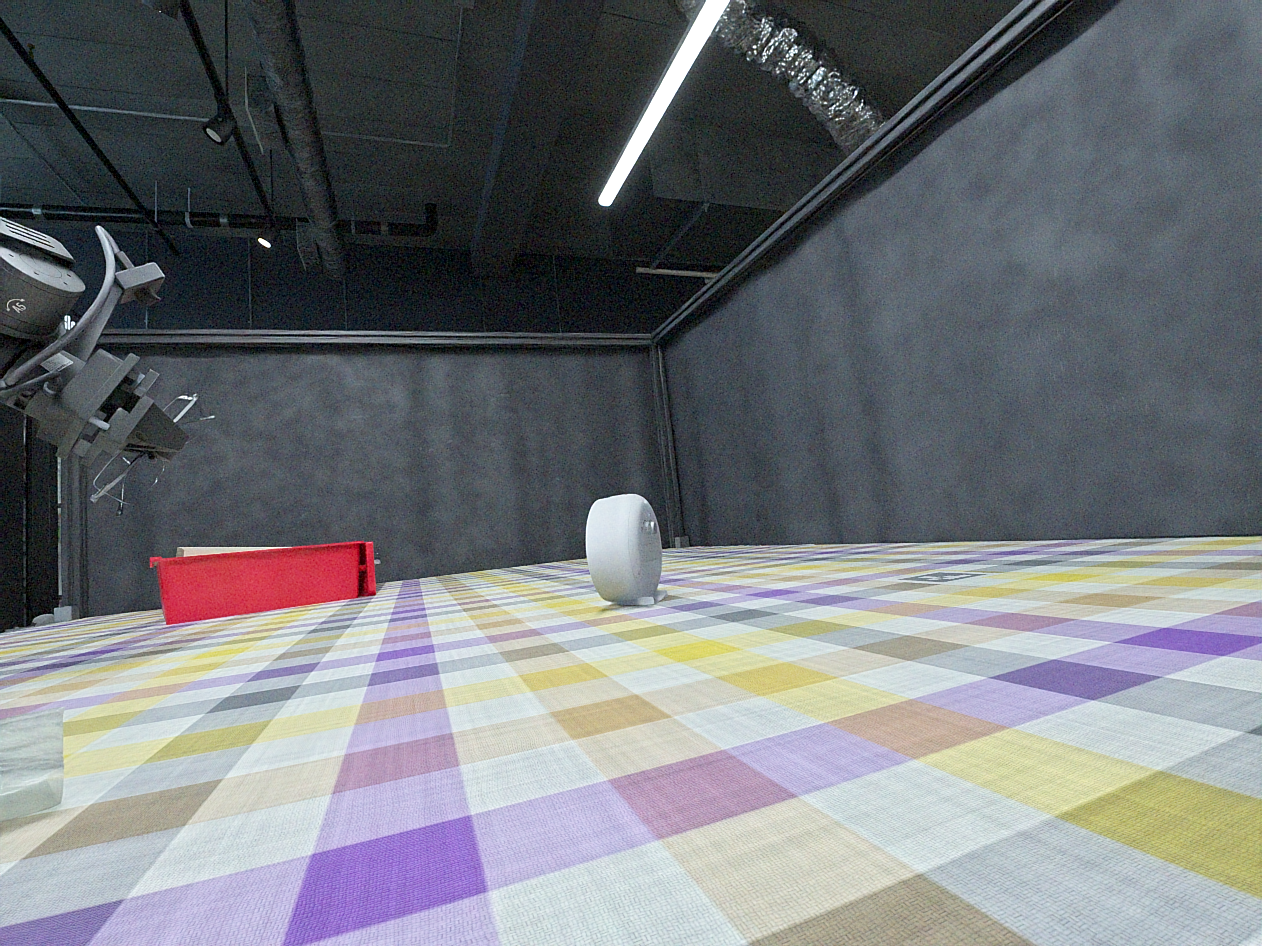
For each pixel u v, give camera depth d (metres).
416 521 1.351
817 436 1.034
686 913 0.097
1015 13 0.615
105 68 3.414
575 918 0.099
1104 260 0.593
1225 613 0.248
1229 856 0.094
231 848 0.135
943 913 0.090
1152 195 0.549
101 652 0.539
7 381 0.429
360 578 0.976
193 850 0.136
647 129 2.721
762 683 0.226
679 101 4.266
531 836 0.128
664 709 0.207
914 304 0.818
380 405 1.363
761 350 1.161
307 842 0.135
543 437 1.489
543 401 1.502
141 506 1.180
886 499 0.882
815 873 0.104
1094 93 0.588
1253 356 0.485
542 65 3.449
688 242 4.448
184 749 0.215
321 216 4.011
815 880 0.102
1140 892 0.089
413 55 3.606
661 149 3.838
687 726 0.187
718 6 2.091
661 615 0.423
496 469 1.432
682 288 6.935
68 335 0.441
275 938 0.100
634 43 3.701
